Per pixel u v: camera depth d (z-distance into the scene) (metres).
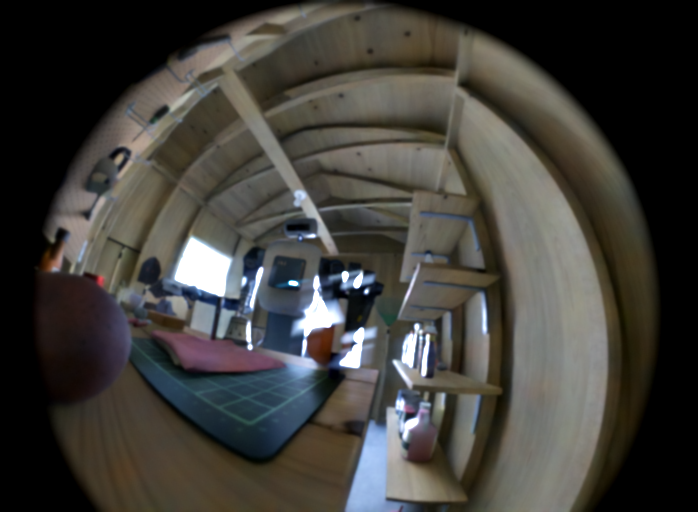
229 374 0.139
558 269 0.206
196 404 0.067
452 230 0.691
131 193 0.556
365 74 0.407
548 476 0.115
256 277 0.947
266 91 0.606
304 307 0.856
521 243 0.336
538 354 0.270
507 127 0.180
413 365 0.822
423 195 0.541
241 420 0.069
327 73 0.470
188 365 0.105
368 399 0.153
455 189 0.802
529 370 0.294
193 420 0.052
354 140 1.056
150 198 0.759
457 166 0.621
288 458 0.054
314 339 0.309
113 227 0.517
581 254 0.117
